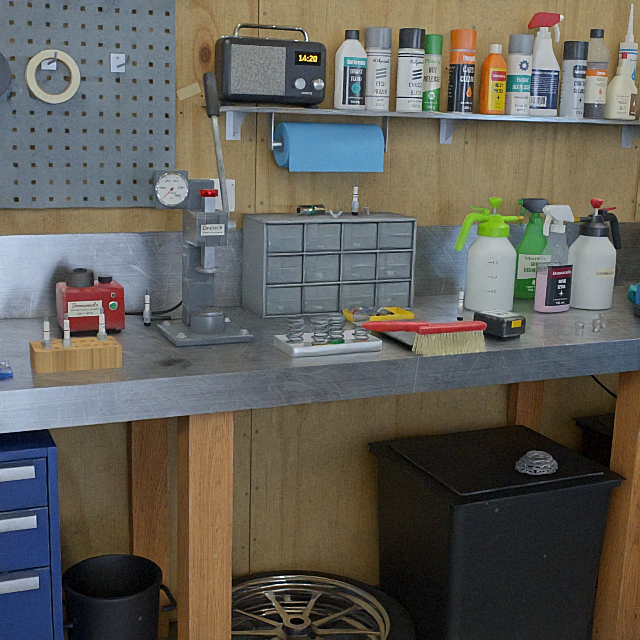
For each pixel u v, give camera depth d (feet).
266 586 8.242
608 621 8.035
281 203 7.922
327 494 8.664
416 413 8.871
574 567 7.749
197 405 5.861
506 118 8.046
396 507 8.011
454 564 7.270
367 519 8.892
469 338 6.580
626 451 7.728
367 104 7.784
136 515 7.764
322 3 7.714
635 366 7.215
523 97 8.199
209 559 6.290
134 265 7.461
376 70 7.702
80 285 6.711
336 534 8.789
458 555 7.243
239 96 7.248
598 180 9.168
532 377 6.844
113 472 7.810
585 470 7.769
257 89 7.278
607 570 8.015
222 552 6.318
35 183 7.110
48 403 5.490
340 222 7.546
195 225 6.487
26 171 7.007
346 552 8.873
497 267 7.844
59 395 5.507
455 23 8.225
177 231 7.546
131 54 7.137
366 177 8.183
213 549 6.287
